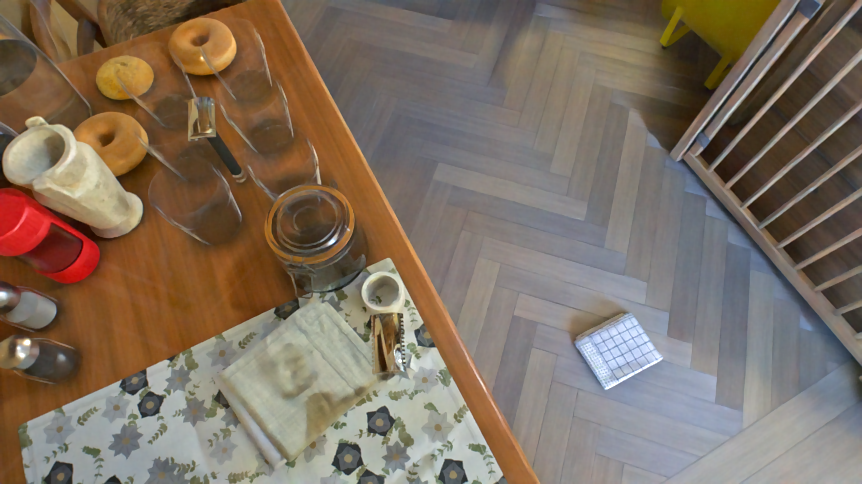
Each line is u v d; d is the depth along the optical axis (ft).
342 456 1.600
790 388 4.475
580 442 4.269
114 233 1.918
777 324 4.740
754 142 4.844
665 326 4.727
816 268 4.693
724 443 4.268
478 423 1.649
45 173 1.541
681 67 6.202
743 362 4.578
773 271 4.984
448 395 1.686
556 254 5.054
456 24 6.511
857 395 4.450
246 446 1.610
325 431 1.633
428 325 1.796
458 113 5.851
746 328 4.722
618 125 5.788
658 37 6.433
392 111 5.858
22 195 1.572
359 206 2.012
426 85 6.040
